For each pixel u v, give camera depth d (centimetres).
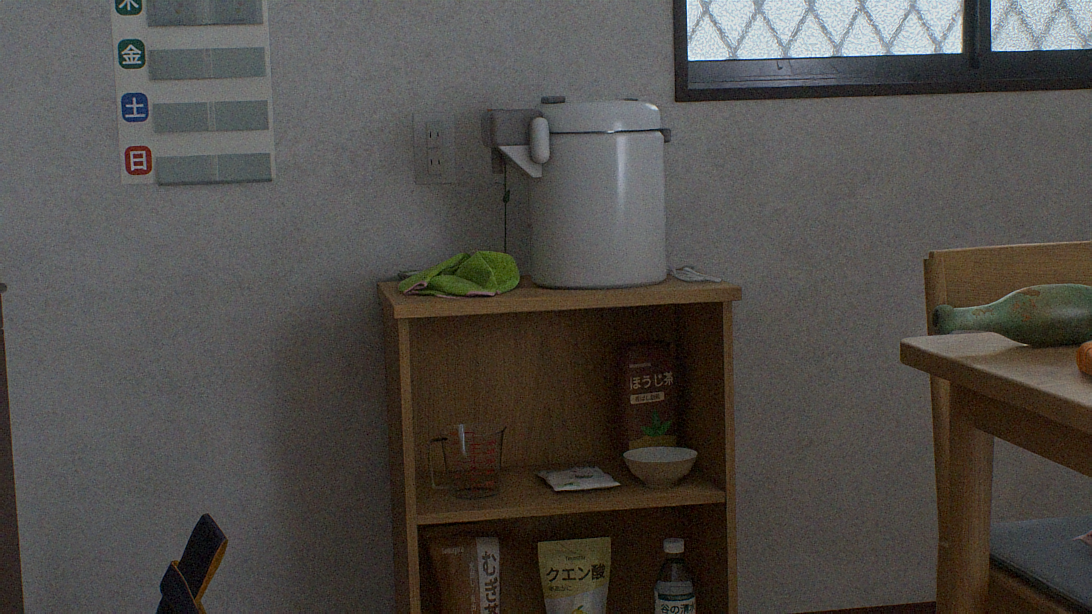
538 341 280.5
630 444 273.4
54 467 271.2
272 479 277.6
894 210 291.4
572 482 261.0
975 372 170.9
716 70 294.5
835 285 291.0
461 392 279.2
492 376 279.8
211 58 268.0
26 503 271.0
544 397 281.8
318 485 279.1
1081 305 180.3
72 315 268.9
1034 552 195.1
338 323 276.6
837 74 294.3
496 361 279.7
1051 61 302.1
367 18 271.7
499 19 275.5
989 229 294.9
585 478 263.1
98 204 267.6
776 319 289.9
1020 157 294.4
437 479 273.8
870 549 297.9
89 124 266.0
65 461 271.4
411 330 276.5
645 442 274.3
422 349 277.2
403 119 274.6
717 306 257.3
